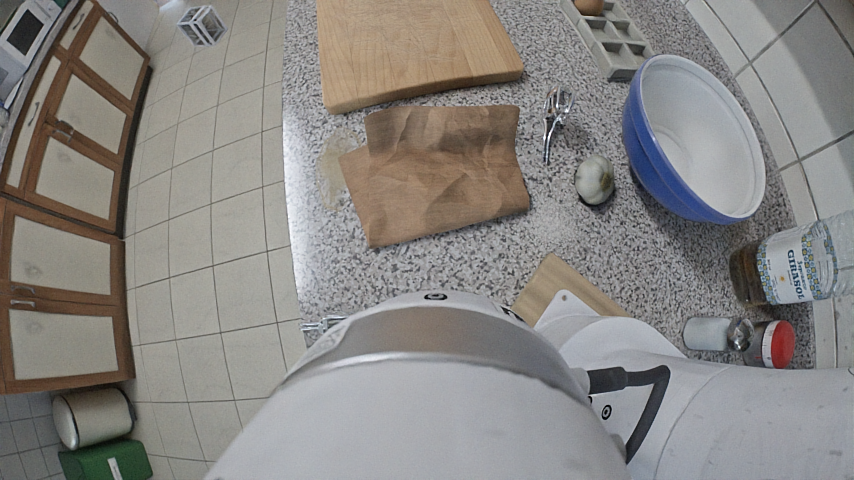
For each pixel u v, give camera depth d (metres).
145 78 1.365
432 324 0.053
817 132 0.175
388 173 0.289
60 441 0.583
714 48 0.286
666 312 0.280
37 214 0.592
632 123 0.241
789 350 0.208
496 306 0.103
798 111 0.194
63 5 0.497
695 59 0.323
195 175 1.263
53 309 0.635
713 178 0.278
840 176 0.155
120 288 1.107
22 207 0.505
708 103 0.261
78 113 0.806
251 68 1.389
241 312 1.145
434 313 0.058
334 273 0.285
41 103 0.548
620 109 0.327
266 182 1.255
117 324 1.008
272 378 1.097
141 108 1.360
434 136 0.286
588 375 0.087
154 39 1.507
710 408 0.075
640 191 0.306
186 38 1.479
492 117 0.277
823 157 0.175
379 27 0.322
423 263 0.288
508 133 0.296
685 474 0.067
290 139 0.312
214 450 1.015
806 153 0.201
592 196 0.275
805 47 0.146
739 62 0.260
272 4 1.509
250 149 1.287
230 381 1.088
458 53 0.313
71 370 0.656
